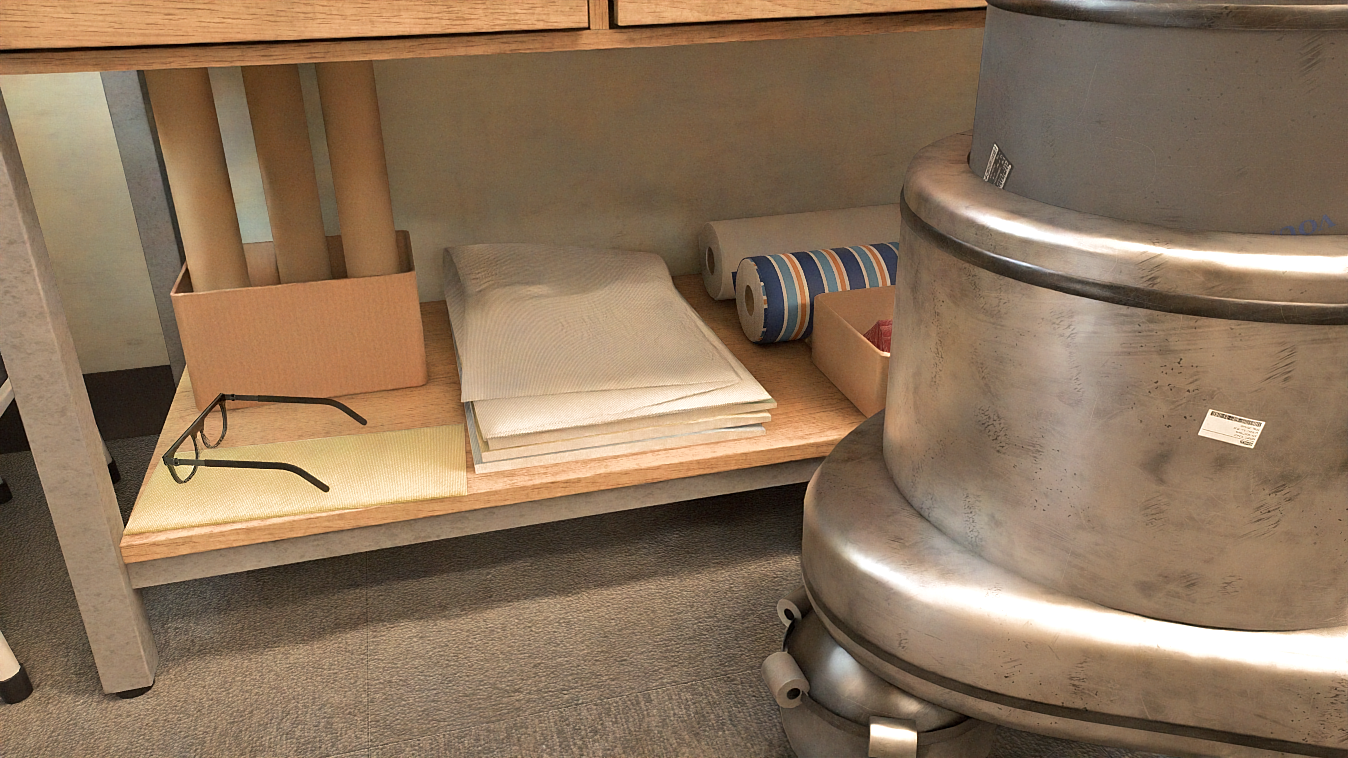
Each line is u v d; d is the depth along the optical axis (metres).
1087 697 0.659
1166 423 0.600
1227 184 0.580
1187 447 0.600
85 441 0.867
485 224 1.457
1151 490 0.619
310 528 0.961
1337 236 0.577
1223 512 0.610
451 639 1.041
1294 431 0.583
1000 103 0.675
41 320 0.819
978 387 0.673
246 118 1.323
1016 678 0.669
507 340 1.212
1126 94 0.591
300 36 0.775
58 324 0.838
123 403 1.422
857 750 0.762
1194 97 0.571
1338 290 0.548
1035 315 0.624
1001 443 0.669
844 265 1.266
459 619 1.070
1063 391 0.626
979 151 0.715
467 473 1.022
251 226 1.377
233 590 1.122
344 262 1.288
